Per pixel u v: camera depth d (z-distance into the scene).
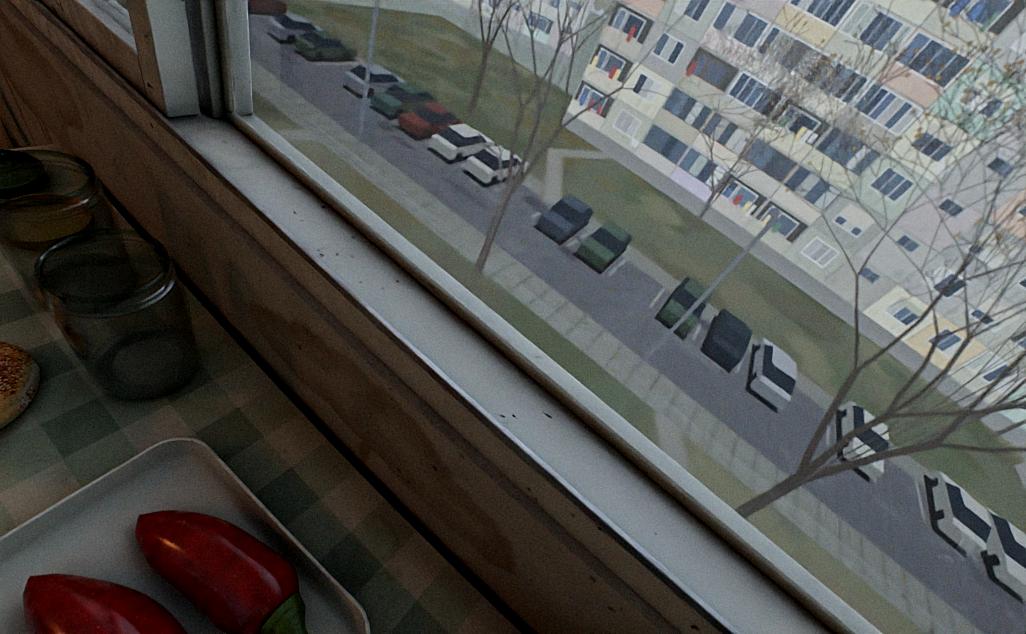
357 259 0.322
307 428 0.392
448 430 0.287
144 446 0.331
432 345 0.293
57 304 0.379
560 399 0.296
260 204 0.324
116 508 0.295
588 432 0.291
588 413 0.290
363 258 0.325
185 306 0.427
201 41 0.333
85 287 0.400
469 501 0.308
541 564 0.290
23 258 0.395
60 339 0.360
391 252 0.331
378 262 0.328
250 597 0.262
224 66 0.349
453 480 0.307
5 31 0.473
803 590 0.254
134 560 0.280
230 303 0.416
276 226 0.305
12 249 0.397
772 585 0.259
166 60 0.322
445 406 0.281
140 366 0.371
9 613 0.241
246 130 0.373
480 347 0.307
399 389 0.295
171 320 0.411
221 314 0.450
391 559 0.344
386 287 0.314
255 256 0.331
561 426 0.286
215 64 0.348
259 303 0.370
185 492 0.319
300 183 0.359
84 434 0.320
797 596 0.254
